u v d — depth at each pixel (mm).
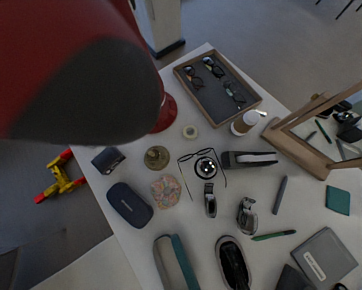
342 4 1800
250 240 353
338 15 1676
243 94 489
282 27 1688
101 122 77
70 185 1058
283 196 385
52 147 1251
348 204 369
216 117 462
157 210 382
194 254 347
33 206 1092
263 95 495
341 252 332
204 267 338
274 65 1497
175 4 1249
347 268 322
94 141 93
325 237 343
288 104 1335
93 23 53
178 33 1506
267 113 471
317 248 336
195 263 341
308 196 383
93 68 57
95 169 423
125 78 75
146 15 1203
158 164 385
